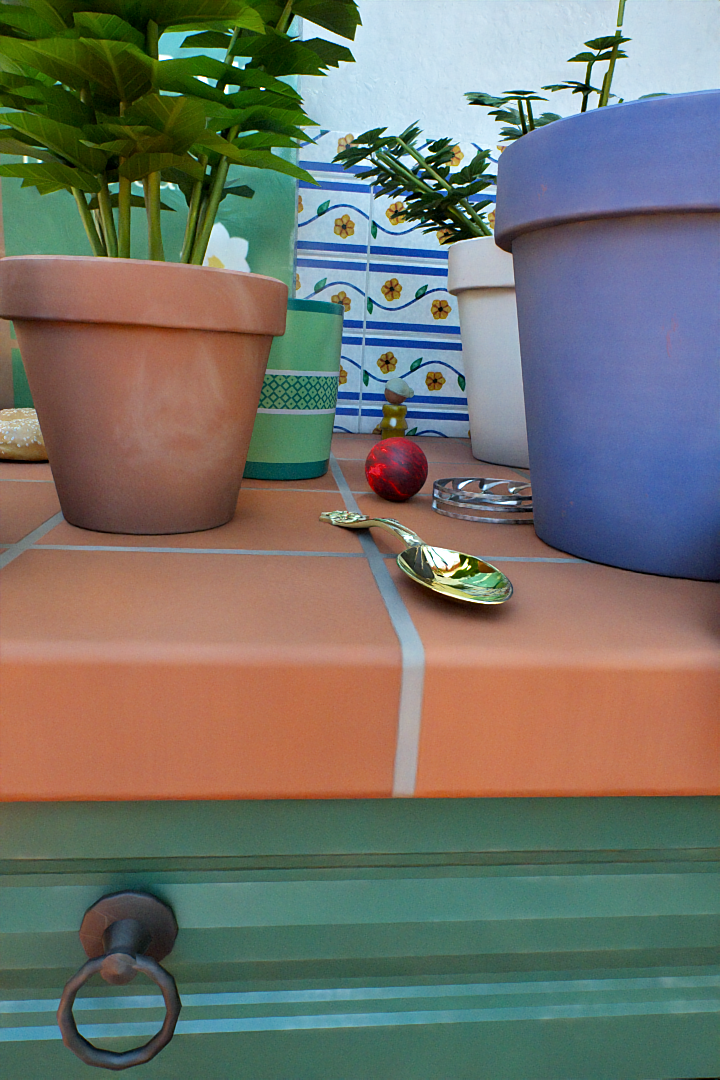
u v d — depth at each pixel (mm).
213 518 331
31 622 214
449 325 741
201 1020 261
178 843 240
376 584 268
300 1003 265
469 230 577
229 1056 263
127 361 284
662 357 267
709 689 222
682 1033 281
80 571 264
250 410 330
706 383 264
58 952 247
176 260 563
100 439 298
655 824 256
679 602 266
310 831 243
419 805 245
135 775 210
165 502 312
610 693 219
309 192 698
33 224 547
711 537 286
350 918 255
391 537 337
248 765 213
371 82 692
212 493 325
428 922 258
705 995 281
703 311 255
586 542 311
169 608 232
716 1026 282
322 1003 266
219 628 218
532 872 263
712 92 230
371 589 262
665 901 268
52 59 256
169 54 529
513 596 263
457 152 702
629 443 284
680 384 267
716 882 271
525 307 315
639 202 247
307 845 245
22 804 231
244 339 306
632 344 271
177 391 294
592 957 271
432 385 754
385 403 754
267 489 435
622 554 301
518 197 290
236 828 241
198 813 238
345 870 256
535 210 280
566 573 295
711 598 273
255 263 569
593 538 308
